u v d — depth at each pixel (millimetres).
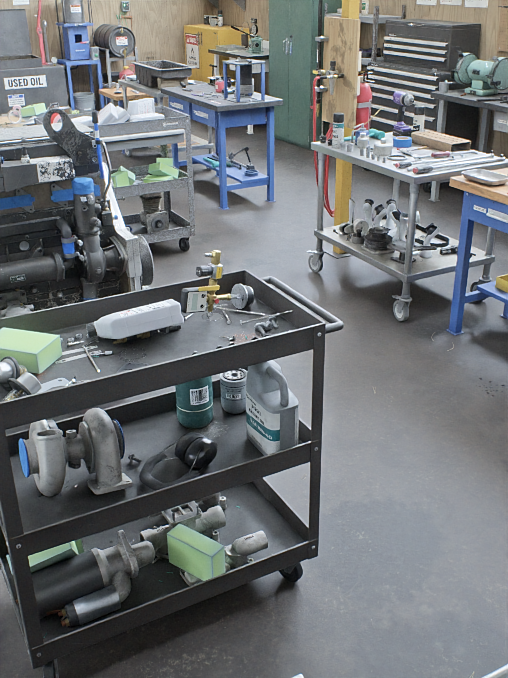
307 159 8076
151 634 2347
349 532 2758
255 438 2327
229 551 2390
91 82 10218
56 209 3322
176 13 10552
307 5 7870
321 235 4898
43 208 3309
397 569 2587
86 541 2533
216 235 5826
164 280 5001
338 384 3733
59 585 2192
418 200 6626
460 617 2394
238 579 2332
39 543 1933
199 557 2292
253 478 2200
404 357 3982
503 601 2452
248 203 6602
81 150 3280
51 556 2215
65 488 2177
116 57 10395
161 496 2063
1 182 3048
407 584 2524
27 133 3310
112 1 10094
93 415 2147
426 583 2527
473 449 3221
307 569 2592
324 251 5016
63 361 2065
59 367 2034
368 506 2890
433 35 6523
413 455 3186
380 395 3633
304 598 2473
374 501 2916
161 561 2443
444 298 4678
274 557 2371
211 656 2269
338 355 4011
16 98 9366
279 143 8821
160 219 5405
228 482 2160
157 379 1913
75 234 3330
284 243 5640
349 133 5040
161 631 2357
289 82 8499
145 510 2055
